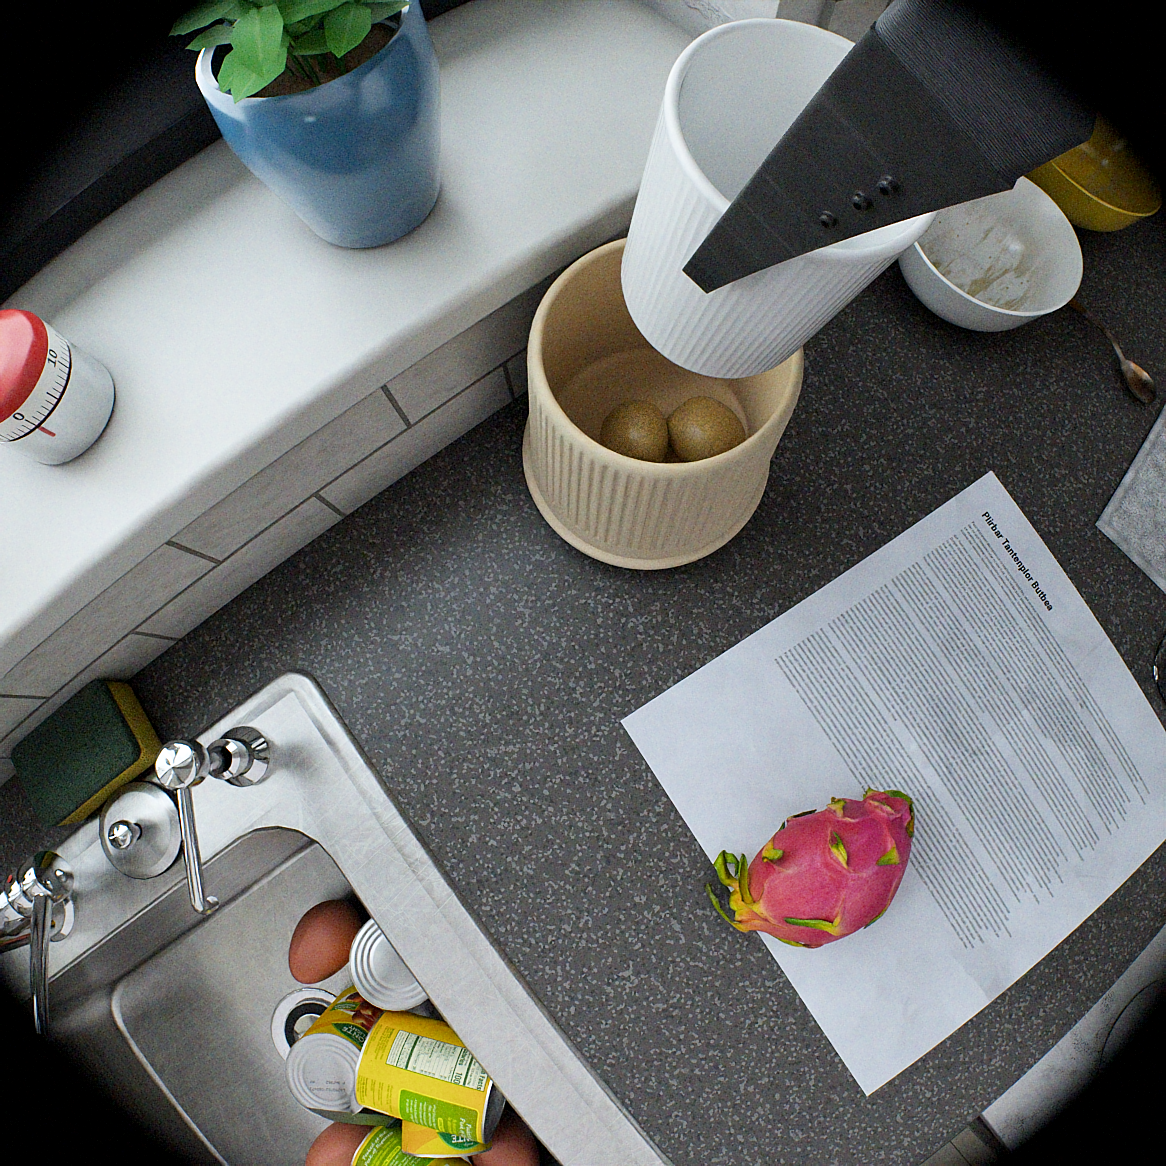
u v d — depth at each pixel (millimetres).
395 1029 430
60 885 330
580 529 386
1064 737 401
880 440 442
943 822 393
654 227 179
